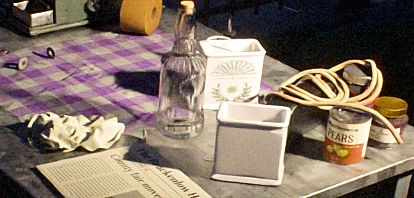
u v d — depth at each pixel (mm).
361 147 1787
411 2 4062
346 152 1783
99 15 2371
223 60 1918
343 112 1782
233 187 1711
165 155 1803
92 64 2156
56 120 1807
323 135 1905
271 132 1659
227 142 1682
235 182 1727
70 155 1786
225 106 1716
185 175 1725
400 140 1773
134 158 1771
